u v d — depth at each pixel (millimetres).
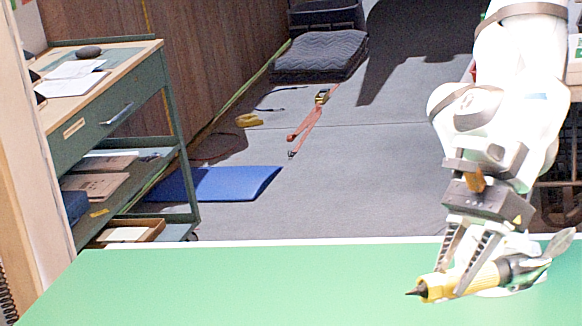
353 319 2211
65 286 2550
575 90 3363
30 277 3151
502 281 1677
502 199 1621
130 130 5018
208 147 5556
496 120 1711
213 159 5397
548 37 1841
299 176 5035
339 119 5615
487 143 1632
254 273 2457
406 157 5034
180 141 4294
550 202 4381
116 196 3956
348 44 6375
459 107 1776
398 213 4523
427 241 2469
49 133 3446
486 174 1676
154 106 5238
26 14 4203
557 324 2076
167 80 4209
